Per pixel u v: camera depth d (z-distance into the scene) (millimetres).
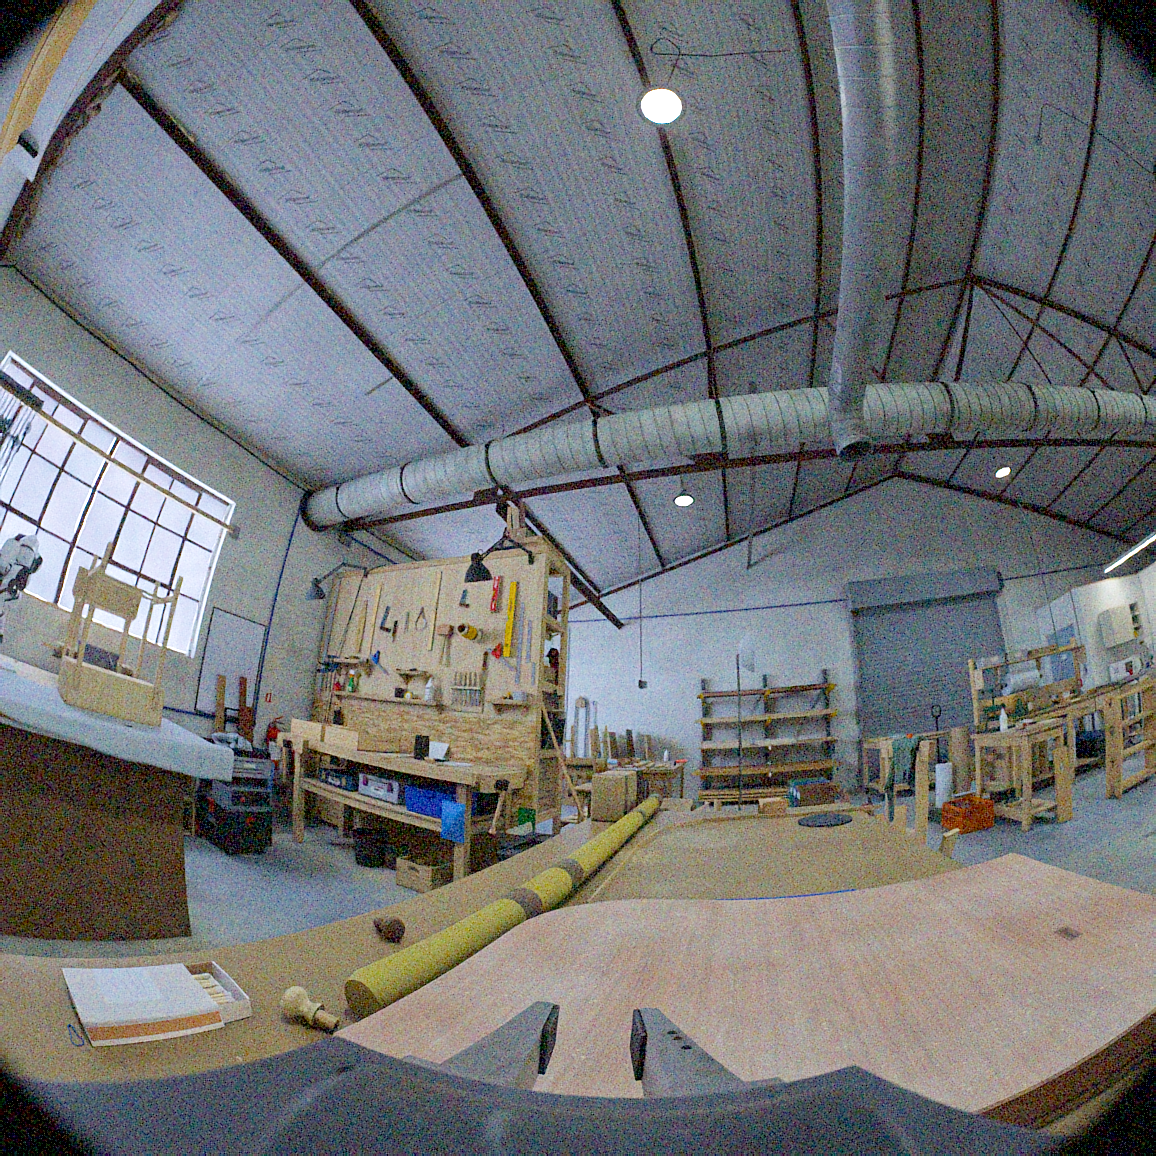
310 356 2810
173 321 1982
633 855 757
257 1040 113
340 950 280
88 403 1683
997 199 1923
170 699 2336
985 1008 80
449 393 3612
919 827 1725
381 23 885
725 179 2276
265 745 3038
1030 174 1363
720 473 5824
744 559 7584
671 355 3827
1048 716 2510
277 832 2616
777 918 322
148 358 2088
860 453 2039
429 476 3377
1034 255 2136
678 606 7707
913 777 2051
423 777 3049
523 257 2662
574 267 2830
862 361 1610
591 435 2925
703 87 1594
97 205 895
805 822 889
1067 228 1511
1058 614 4312
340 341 2805
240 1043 102
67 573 1647
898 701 5681
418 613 3634
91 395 1696
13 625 1138
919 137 1651
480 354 3344
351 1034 130
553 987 227
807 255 2940
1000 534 5767
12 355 938
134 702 1146
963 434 5288
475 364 3420
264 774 2286
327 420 3414
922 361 4387
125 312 1673
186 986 118
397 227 2185
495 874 613
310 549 3990
